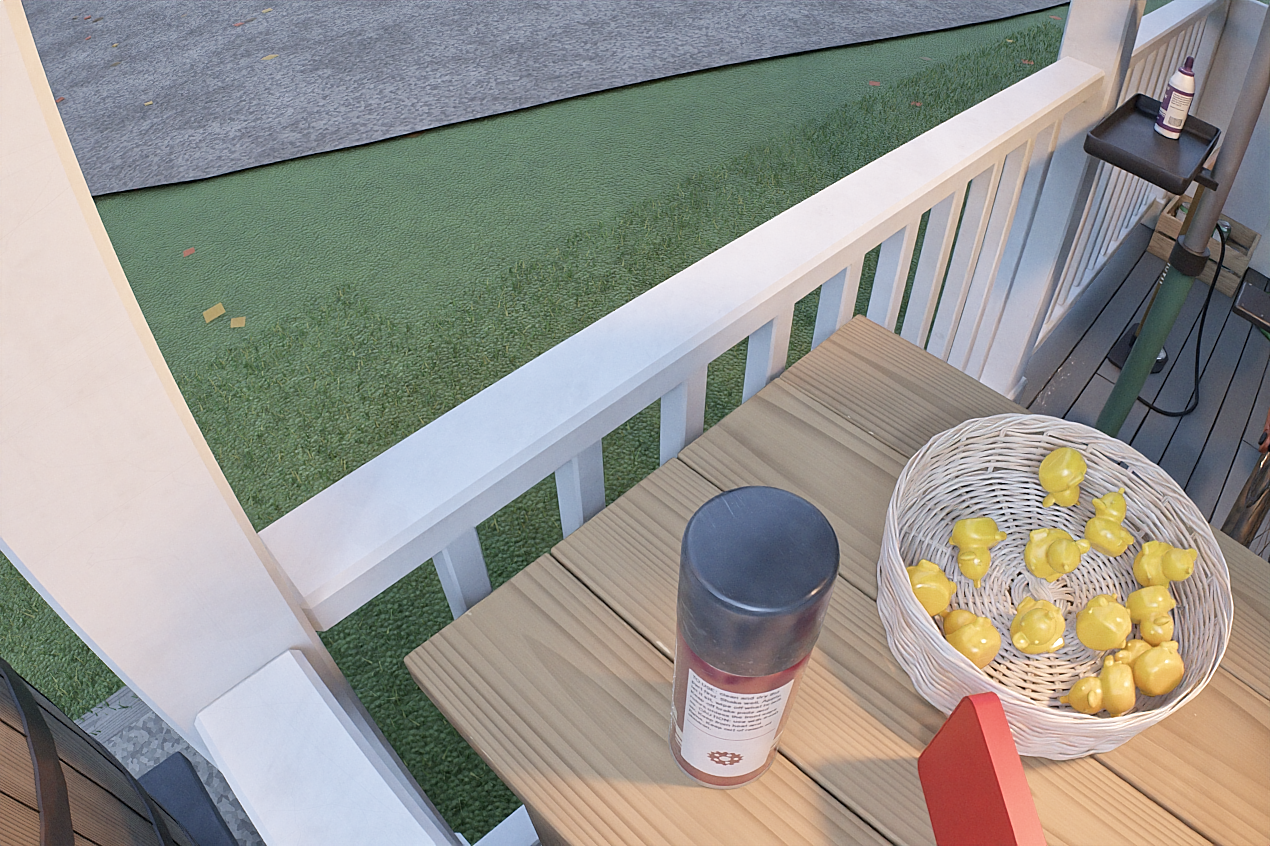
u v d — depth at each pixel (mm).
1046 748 421
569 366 614
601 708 469
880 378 674
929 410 646
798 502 326
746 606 292
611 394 594
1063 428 550
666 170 2698
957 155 877
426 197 2604
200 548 363
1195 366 1867
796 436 627
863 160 2768
